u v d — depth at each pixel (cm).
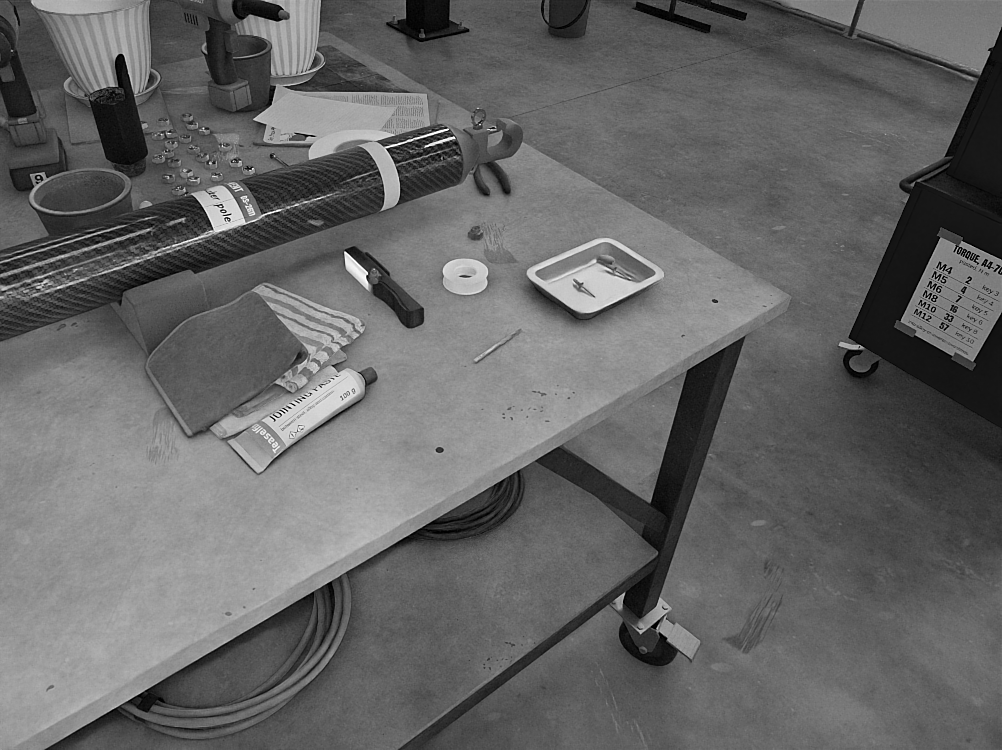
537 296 103.3
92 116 135.5
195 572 69.5
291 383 85.0
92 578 68.5
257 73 136.3
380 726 114.3
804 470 208.9
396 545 138.2
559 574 135.5
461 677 120.6
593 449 210.6
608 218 119.3
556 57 427.5
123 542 71.4
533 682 160.8
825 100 403.4
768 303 104.9
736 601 177.7
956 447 218.4
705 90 403.9
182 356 86.6
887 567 186.7
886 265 212.7
